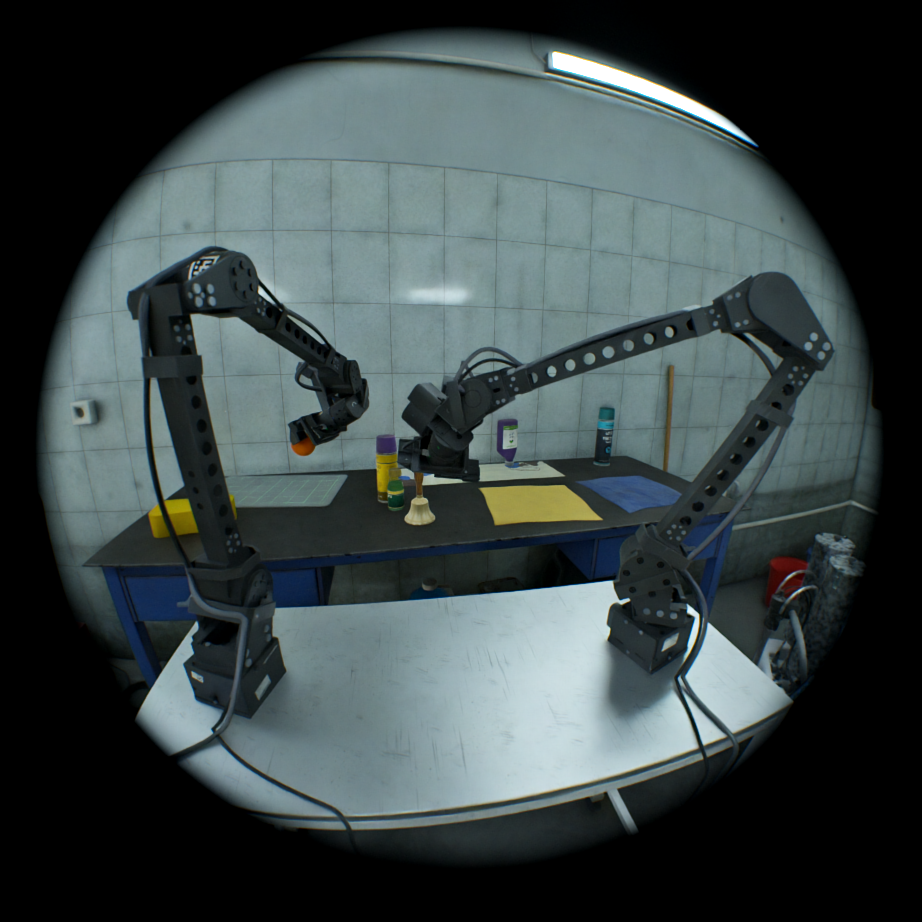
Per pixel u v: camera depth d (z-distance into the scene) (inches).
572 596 27.59
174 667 19.24
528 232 53.48
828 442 79.64
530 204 52.51
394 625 24.40
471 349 55.93
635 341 18.37
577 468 57.60
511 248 53.55
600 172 53.35
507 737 16.50
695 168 56.24
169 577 30.05
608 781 14.34
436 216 50.31
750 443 18.37
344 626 24.13
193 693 17.67
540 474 54.29
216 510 16.29
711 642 22.02
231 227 44.99
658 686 19.03
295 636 22.93
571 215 54.14
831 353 14.39
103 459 47.87
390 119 45.70
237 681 14.29
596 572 39.76
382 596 62.76
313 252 48.11
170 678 18.38
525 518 39.25
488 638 23.32
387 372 54.11
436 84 45.52
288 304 49.05
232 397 50.28
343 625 24.22
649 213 56.58
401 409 55.84
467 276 53.24
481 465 58.65
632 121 52.17
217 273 14.32
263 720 16.72
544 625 24.49
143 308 12.77
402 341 53.51
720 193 58.30
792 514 80.46
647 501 44.02
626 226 56.33
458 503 43.23
